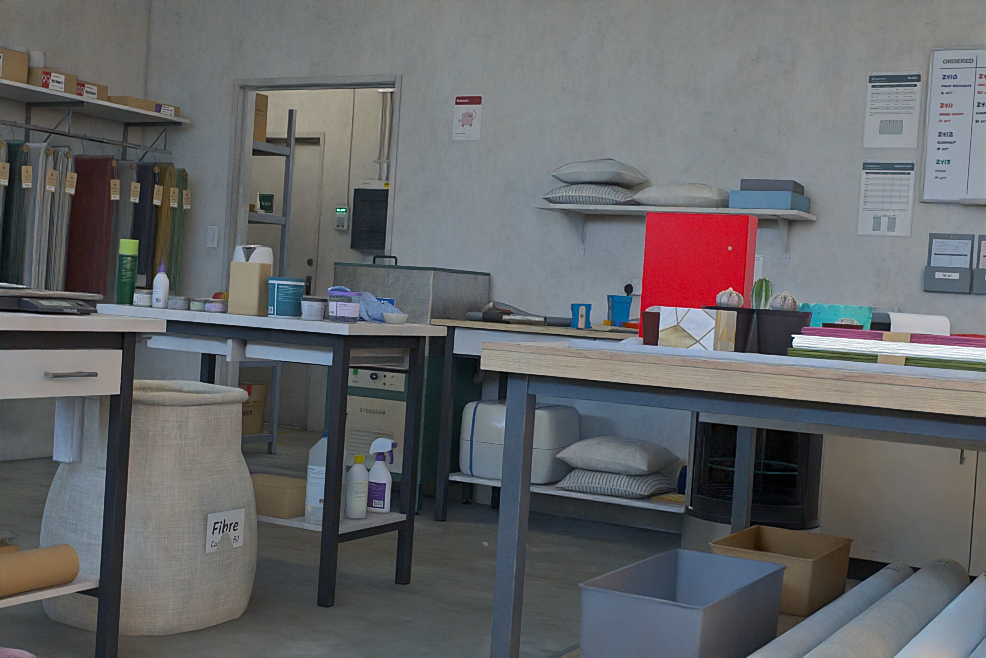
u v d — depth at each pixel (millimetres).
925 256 5371
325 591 4088
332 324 4025
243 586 3884
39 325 2973
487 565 4894
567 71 6160
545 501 6191
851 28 5526
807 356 2556
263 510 4266
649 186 5956
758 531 3779
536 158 6234
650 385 2486
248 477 3935
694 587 3198
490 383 6340
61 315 3126
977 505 4810
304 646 3633
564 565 4987
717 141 5804
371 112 8848
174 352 7306
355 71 6740
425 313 5863
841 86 5544
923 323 3335
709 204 5512
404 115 6594
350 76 6744
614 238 6036
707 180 5824
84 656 3404
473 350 5699
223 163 7152
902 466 4940
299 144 9234
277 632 3761
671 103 5909
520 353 2561
